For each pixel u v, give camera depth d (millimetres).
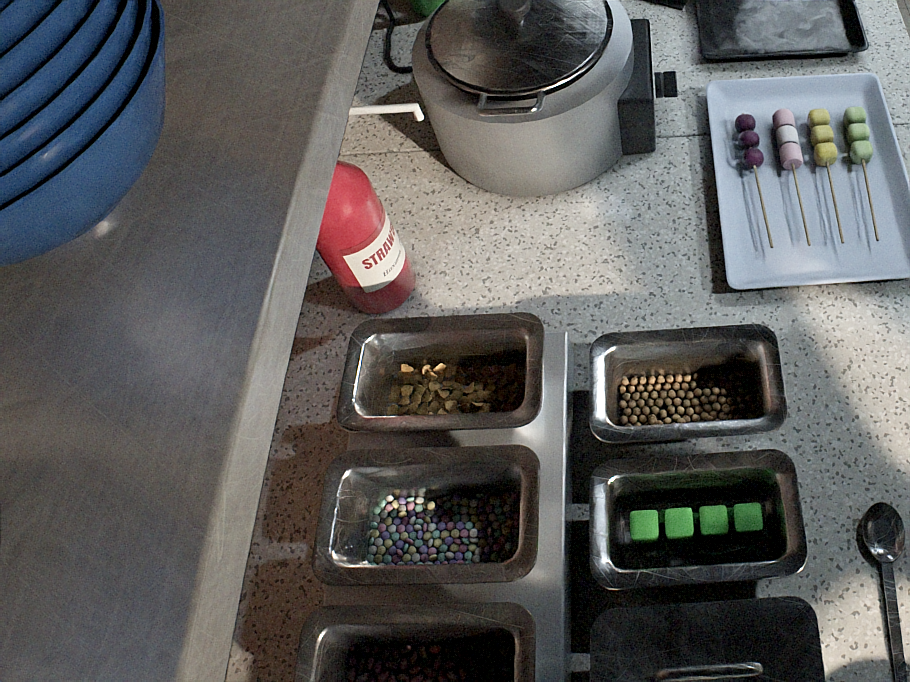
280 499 731
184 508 257
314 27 410
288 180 347
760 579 632
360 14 432
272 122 369
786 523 662
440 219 938
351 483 647
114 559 245
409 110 668
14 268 317
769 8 1158
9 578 239
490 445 656
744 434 711
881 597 677
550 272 892
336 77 394
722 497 727
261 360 299
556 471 705
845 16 1140
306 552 701
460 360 757
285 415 785
